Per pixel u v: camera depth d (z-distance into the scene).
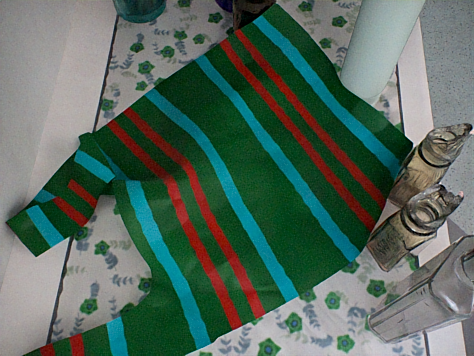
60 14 0.546
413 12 0.387
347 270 0.447
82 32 0.571
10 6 0.438
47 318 0.431
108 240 0.461
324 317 0.429
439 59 1.642
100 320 0.429
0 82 0.426
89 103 0.528
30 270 0.450
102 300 0.437
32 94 0.486
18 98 0.458
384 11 0.387
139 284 0.442
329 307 0.432
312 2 0.587
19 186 0.467
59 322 0.429
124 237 0.462
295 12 0.581
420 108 0.522
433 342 0.420
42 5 0.501
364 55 0.439
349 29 0.569
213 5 0.587
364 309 0.432
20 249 0.458
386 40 0.414
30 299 0.438
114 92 0.533
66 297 0.438
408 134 0.509
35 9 0.486
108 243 0.459
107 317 0.430
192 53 0.556
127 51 0.558
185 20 0.577
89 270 0.448
